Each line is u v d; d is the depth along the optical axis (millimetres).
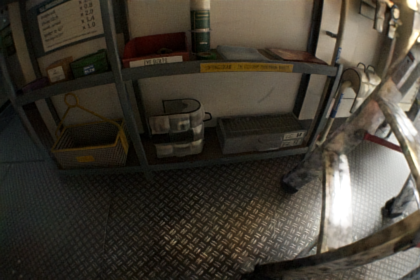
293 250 544
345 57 723
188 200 735
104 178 812
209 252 568
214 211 695
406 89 282
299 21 608
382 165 798
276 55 582
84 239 567
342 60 735
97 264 498
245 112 895
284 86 819
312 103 904
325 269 283
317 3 539
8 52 1388
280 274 389
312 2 545
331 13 571
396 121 256
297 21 608
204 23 521
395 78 292
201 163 773
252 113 904
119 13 517
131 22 557
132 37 596
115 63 456
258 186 778
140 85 733
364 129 426
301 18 599
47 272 412
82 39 545
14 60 1528
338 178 441
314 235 575
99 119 807
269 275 429
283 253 541
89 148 655
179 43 621
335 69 542
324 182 444
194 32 545
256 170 847
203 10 491
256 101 860
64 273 435
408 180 405
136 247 572
